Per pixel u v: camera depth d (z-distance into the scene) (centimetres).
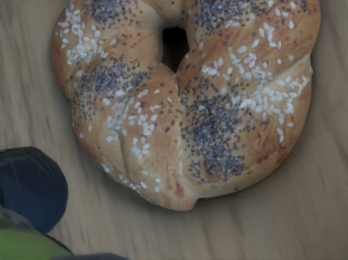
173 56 23.6
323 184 21.1
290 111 20.2
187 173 20.7
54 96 25.1
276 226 21.4
